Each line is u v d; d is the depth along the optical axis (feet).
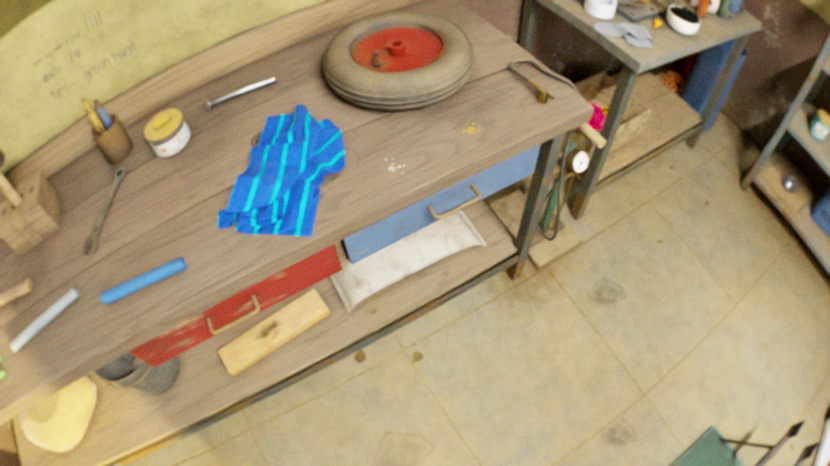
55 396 3.602
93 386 3.995
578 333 5.248
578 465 4.406
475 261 5.040
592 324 5.304
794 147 6.156
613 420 4.662
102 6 2.433
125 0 2.533
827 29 4.403
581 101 3.283
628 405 4.739
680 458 4.279
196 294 2.455
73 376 2.197
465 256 5.074
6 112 2.380
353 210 2.755
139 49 2.929
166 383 4.092
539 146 3.453
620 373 4.955
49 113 2.718
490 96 3.294
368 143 3.046
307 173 2.911
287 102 3.305
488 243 5.159
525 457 4.492
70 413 3.582
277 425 4.683
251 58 3.598
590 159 5.616
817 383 4.573
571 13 4.149
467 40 3.309
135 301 2.421
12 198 2.365
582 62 6.392
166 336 2.666
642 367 4.977
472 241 4.934
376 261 4.621
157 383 3.940
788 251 5.773
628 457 4.406
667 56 3.861
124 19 2.646
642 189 6.397
